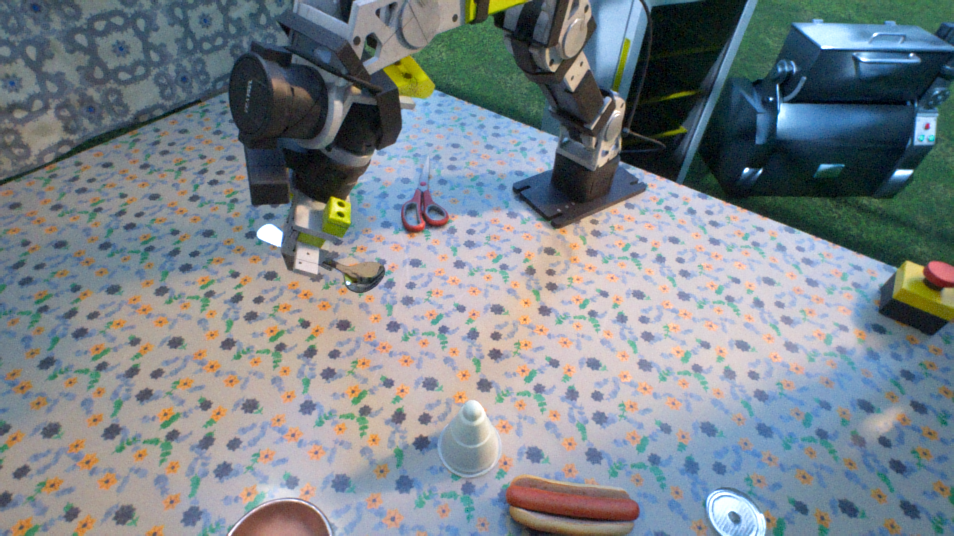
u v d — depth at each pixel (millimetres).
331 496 513
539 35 546
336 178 455
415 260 755
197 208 818
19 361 608
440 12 405
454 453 522
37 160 875
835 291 744
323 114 391
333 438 556
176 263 731
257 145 386
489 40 3350
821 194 2247
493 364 631
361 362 626
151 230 778
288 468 531
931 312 674
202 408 574
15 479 512
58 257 730
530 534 495
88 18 854
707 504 521
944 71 1934
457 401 593
